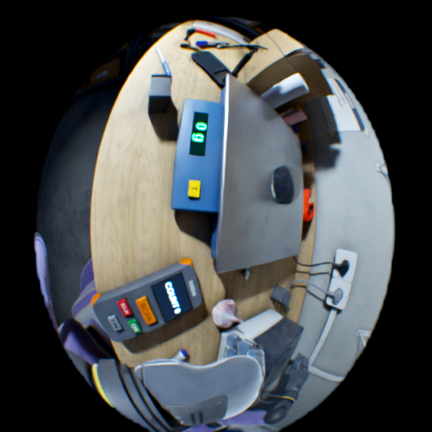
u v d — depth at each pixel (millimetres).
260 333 246
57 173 391
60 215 483
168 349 196
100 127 602
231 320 211
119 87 582
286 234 263
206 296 231
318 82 121
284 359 200
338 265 259
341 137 240
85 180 615
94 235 129
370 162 137
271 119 217
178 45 132
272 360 172
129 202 154
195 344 227
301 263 418
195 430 124
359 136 152
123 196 149
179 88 165
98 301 112
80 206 613
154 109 142
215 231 200
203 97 191
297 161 283
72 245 580
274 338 221
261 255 220
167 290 162
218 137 172
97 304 110
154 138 161
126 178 148
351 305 213
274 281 352
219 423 164
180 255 200
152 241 175
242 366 58
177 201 169
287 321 274
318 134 333
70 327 121
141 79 125
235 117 168
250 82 229
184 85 169
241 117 174
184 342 213
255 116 191
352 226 251
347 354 133
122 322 129
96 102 485
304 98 210
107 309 118
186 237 203
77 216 602
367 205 187
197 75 177
